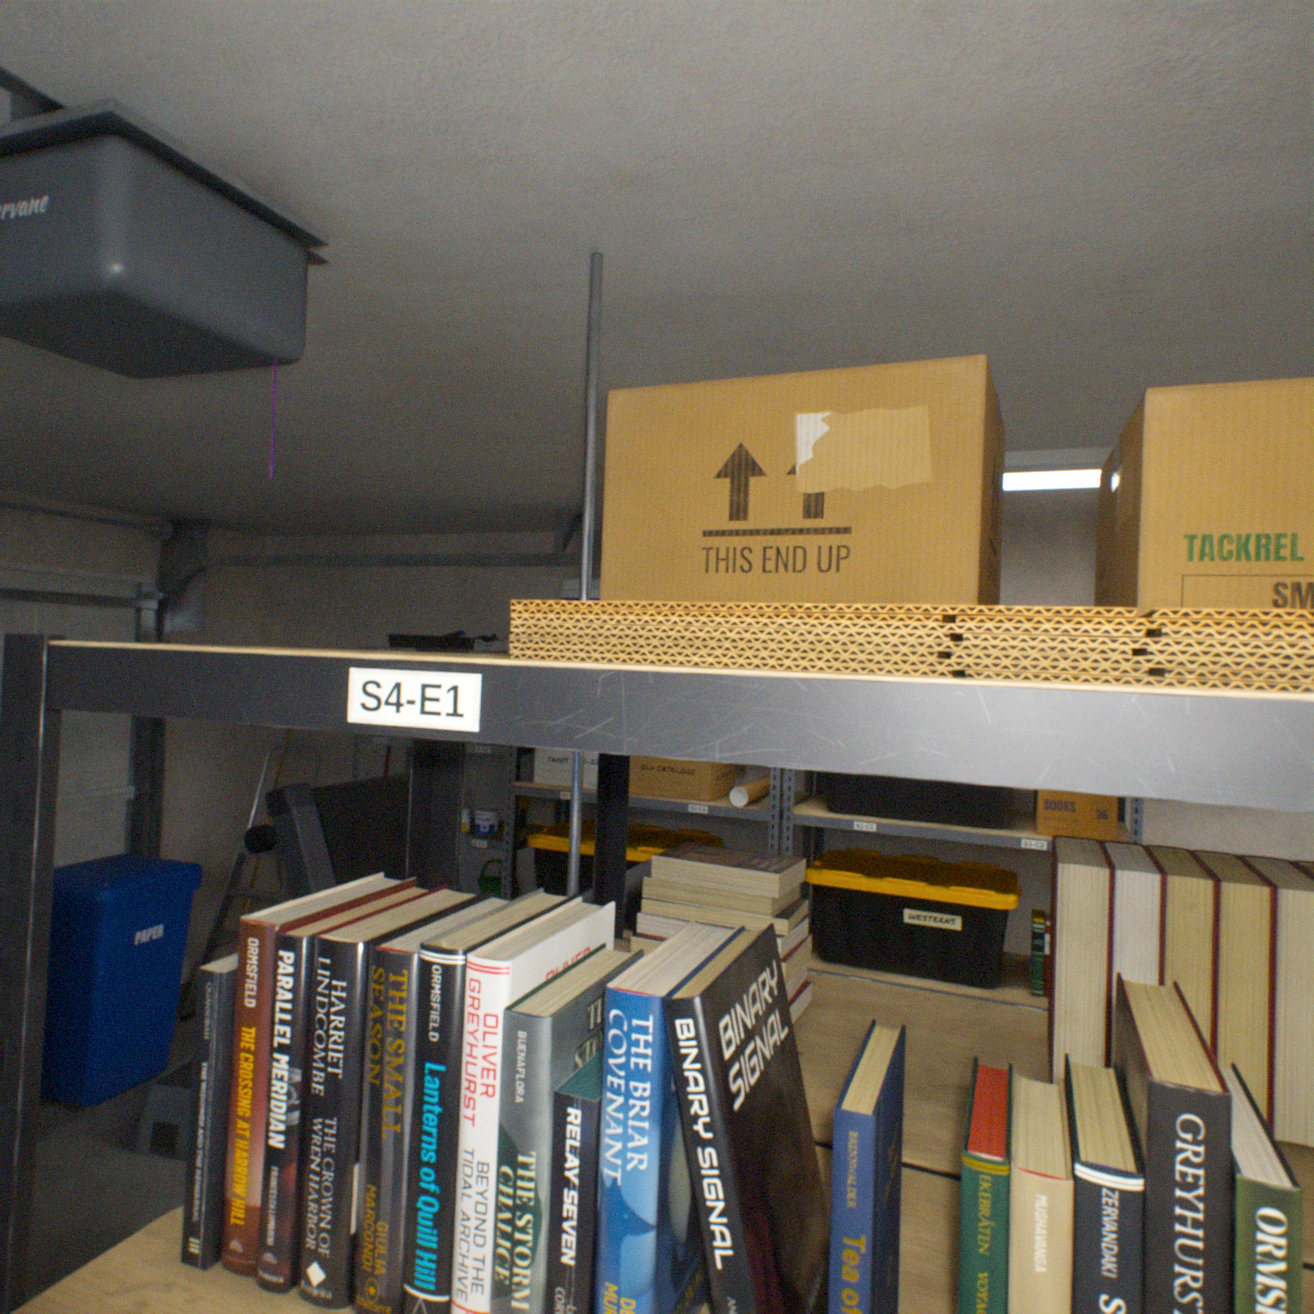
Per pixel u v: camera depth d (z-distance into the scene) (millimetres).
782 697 396
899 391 897
